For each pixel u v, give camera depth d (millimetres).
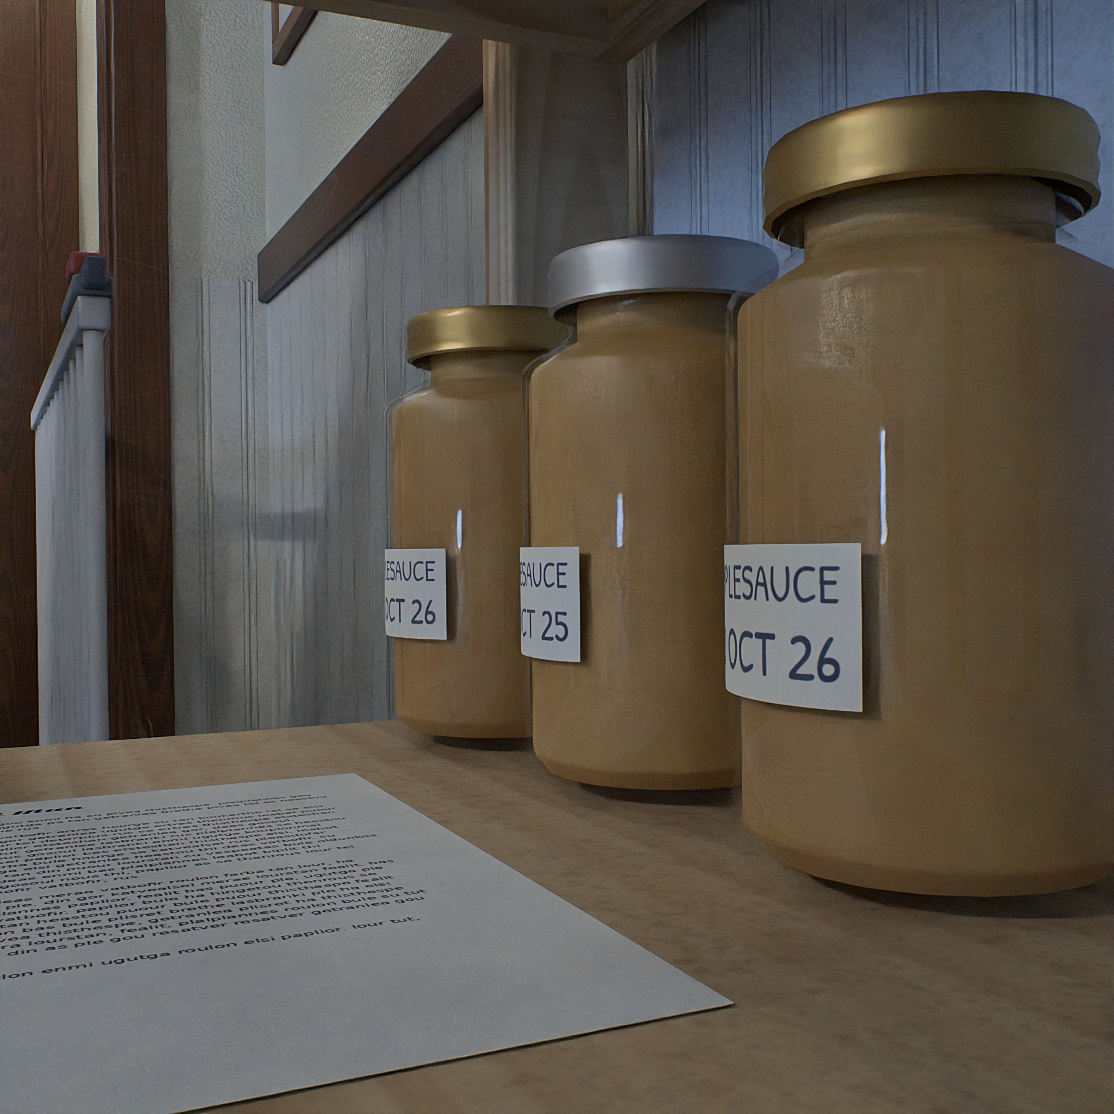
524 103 584
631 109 635
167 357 1409
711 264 362
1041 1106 168
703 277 362
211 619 1447
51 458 1126
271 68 1434
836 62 482
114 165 1385
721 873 290
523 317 464
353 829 336
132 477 1393
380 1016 201
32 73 2545
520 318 464
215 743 495
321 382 1237
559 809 362
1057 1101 170
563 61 592
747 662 271
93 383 782
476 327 463
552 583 368
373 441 1071
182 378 1433
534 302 586
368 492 1088
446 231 894
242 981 218
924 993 211
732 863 299
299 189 1313
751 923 251
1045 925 247
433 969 223
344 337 1154
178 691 1431
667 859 303
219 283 1450
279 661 1436
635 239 362
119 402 1387
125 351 1389
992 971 221
